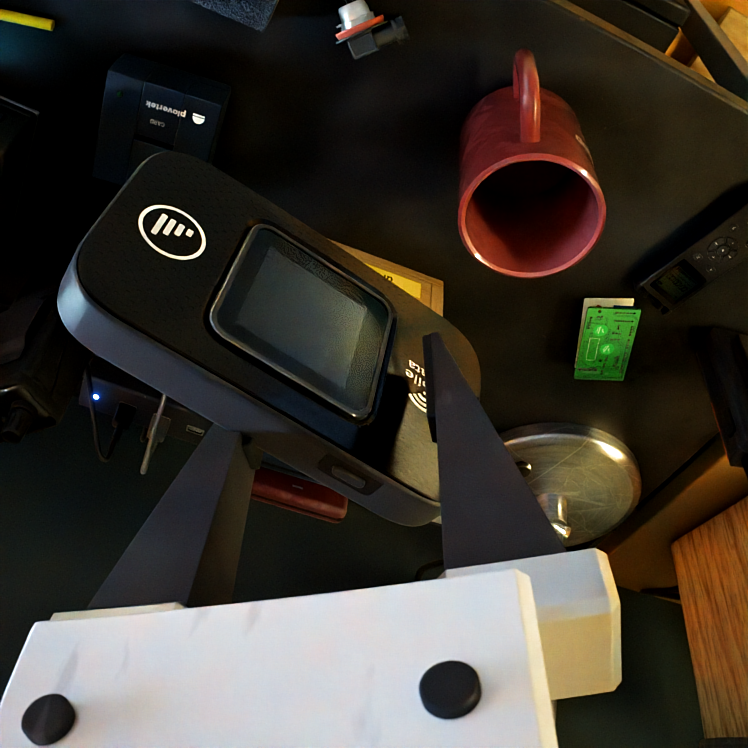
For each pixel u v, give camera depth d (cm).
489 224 47.5
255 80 47.9
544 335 60.6
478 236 45.5
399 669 7.9
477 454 13.8
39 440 70.7
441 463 13.8
